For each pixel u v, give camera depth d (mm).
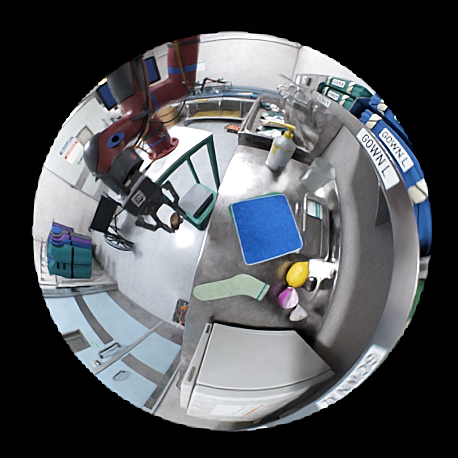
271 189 434
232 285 358
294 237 388
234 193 429
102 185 1325
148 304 1107
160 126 311
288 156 354
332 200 369
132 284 1157
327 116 233
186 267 1232
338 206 328
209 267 374
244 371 115
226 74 758
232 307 343
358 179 219
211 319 332
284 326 319
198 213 1179
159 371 288
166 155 453
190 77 114
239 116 1569
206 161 1548
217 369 114
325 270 341
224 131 1745
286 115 921
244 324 327
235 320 332
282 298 302
